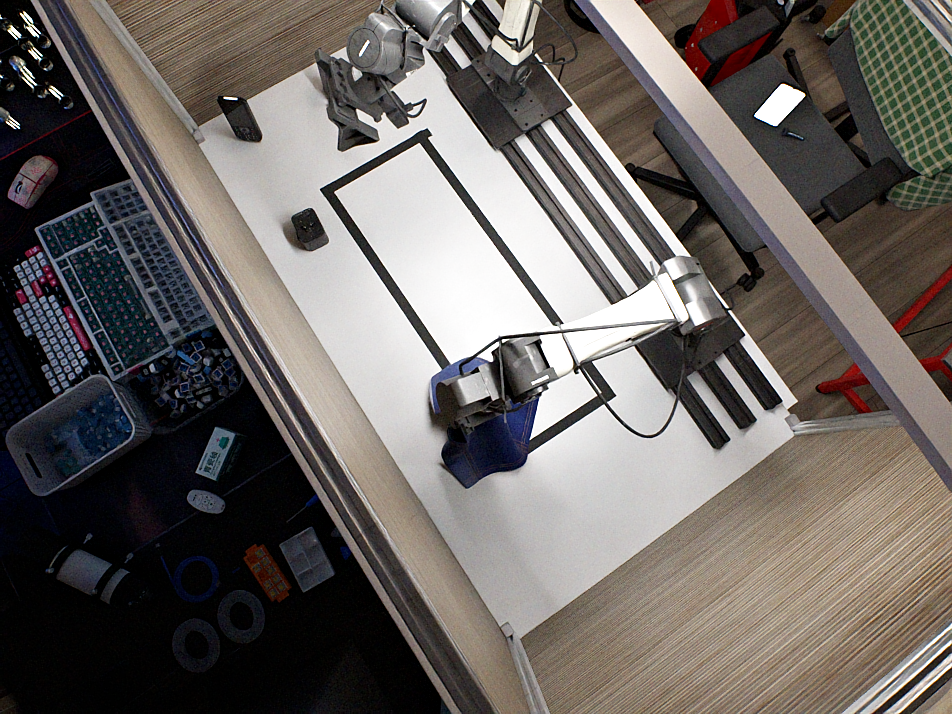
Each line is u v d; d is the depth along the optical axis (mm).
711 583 820
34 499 1186
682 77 493
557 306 1224
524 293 1226
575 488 1153
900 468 776
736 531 933
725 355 1214
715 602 762
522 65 1140
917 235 2195
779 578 716
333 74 859
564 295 1229
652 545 1123
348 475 435
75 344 1222
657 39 499
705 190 1696
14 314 1233
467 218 1253
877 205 2212
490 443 1118
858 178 1495
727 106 1730
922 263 2174
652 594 912
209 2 1025
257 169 1256
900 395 446
